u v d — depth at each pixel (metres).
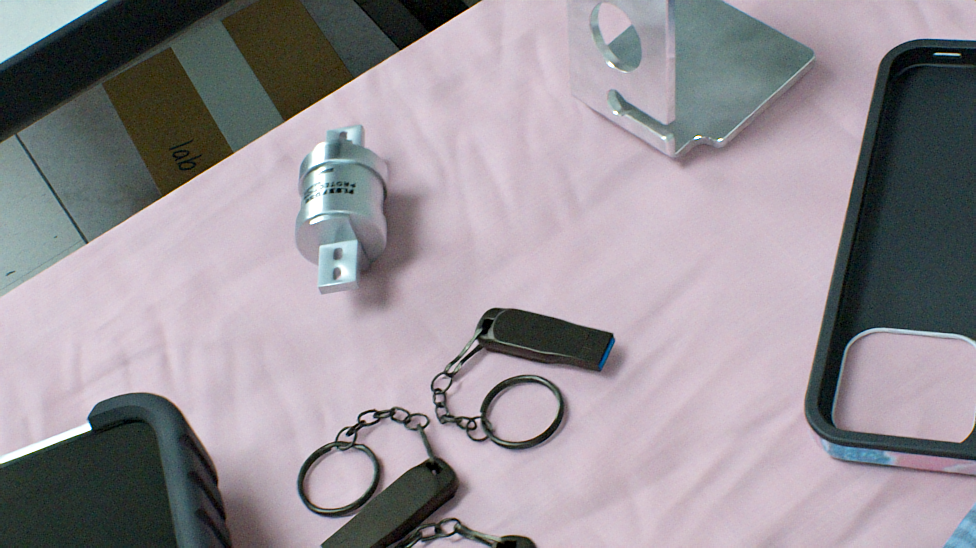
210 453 0.583
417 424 0.565
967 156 0.581
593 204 0.608
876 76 0.598
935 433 0.527
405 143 0.645
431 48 0.671
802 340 0.557
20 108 0.738
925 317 0.549
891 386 0.540
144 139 1.547
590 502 0.540
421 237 0.617
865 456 0.521
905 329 0.548
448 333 0.590
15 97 0.734
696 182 0.604
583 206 0.609
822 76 0.619
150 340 0.617
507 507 0.545
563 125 0.633
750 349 0.559
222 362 0.604
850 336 0.551
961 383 0.535
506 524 0.542
